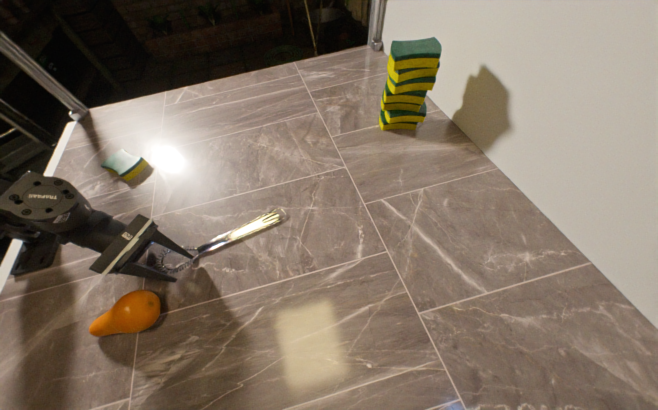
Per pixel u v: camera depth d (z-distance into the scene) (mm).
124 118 745
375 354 349
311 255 441
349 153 569
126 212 540
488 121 493
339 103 677
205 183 563
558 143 381
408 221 458
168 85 2475
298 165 565
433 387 322
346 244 445
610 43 293
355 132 606
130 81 2604
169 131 686
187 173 587
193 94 780
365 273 413
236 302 408
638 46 273
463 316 363
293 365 351
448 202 472
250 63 2553
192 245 477
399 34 695
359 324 372
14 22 1508
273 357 359
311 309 390
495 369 326
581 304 357
